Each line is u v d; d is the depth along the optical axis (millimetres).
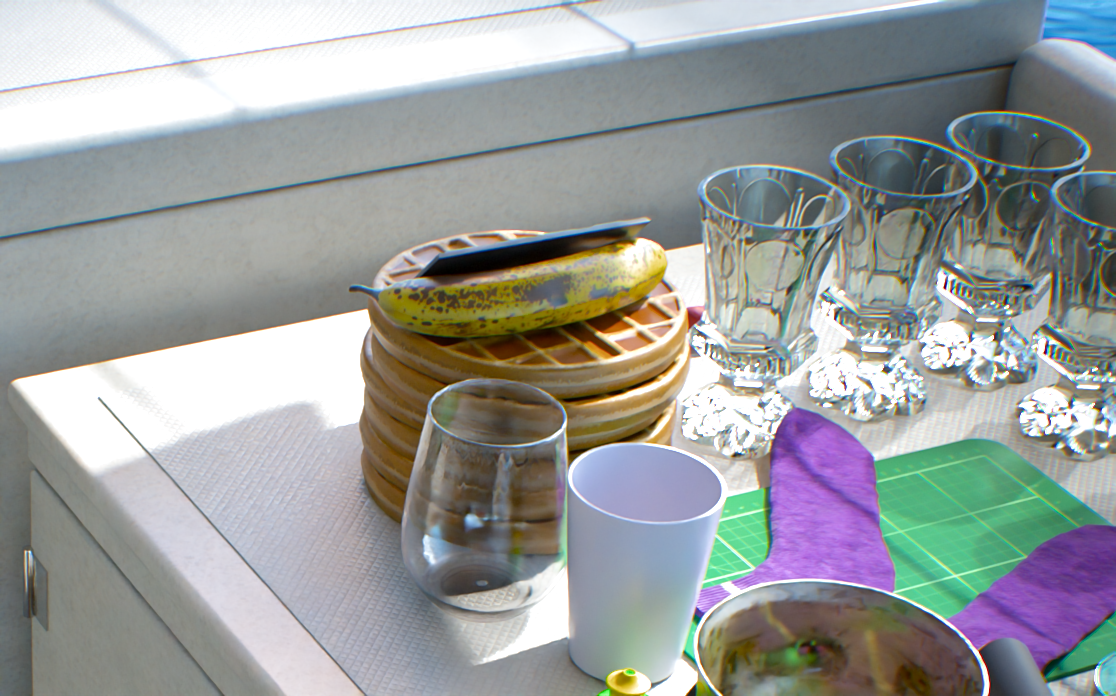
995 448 1662
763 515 1586
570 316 1508
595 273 1510
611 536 1388
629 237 1561
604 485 1447
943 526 1585
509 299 1490
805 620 1392
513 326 1497
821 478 1612
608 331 1528
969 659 1343
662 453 1440
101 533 1636
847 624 1390
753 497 1602
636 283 1528
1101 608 1511
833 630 1394
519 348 1508
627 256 1528
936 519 1591
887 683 1395
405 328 1520
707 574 1533
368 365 1568
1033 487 1626
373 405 1572
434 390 1509
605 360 1496
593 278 1509
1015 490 1622
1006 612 1504
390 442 1559
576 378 1490
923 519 1591
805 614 1390
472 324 1492
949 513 1597
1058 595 1521
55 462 1679
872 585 1520
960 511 1600
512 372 1488
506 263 1540
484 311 1489
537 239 1514
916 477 1629
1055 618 1502
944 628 1361
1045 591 1523
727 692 1392
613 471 1445
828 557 1541
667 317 1544
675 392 1532
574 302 1502
